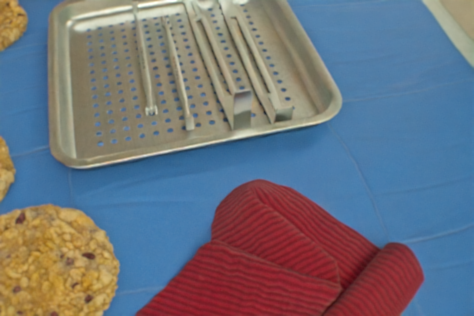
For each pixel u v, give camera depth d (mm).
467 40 526
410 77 482
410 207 388
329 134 434
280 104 448
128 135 429
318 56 464
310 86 466
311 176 406
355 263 352
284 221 351
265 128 407
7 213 363
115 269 342
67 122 434
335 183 402
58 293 324
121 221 377
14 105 452
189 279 339
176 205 387
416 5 562
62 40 502
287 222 352
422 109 454
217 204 388
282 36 513
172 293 336
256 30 522
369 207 387
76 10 528
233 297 329
